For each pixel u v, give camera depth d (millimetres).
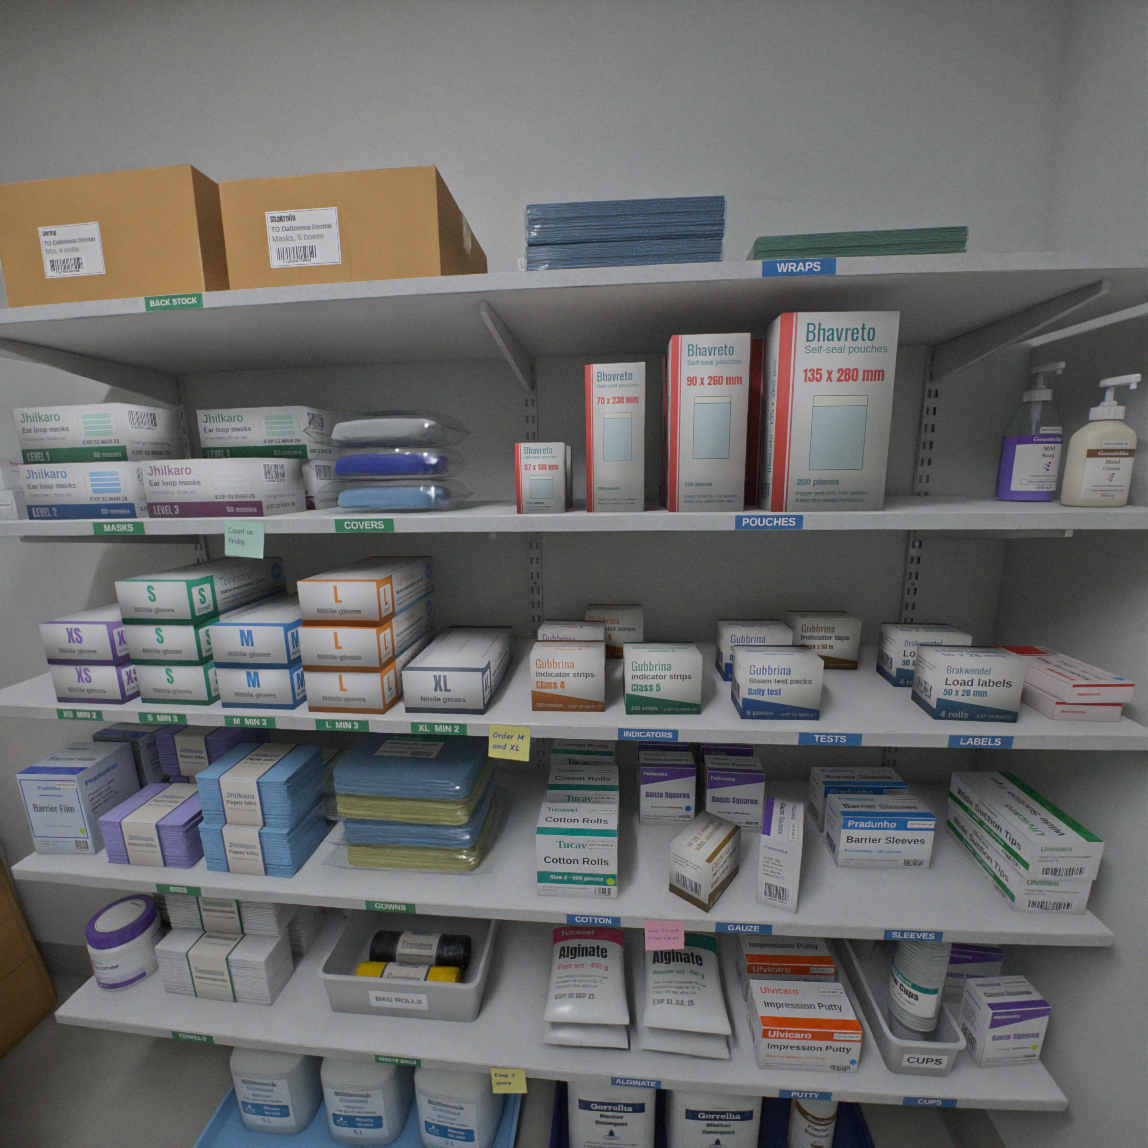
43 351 831
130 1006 981
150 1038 1336
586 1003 908
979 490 1007
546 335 855
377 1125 1098
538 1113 1176
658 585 1101
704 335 656
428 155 978
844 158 918
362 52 952
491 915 821
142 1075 1248
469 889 856
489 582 1133
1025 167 894
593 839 811
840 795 924
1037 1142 905
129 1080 1236
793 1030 847
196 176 713
